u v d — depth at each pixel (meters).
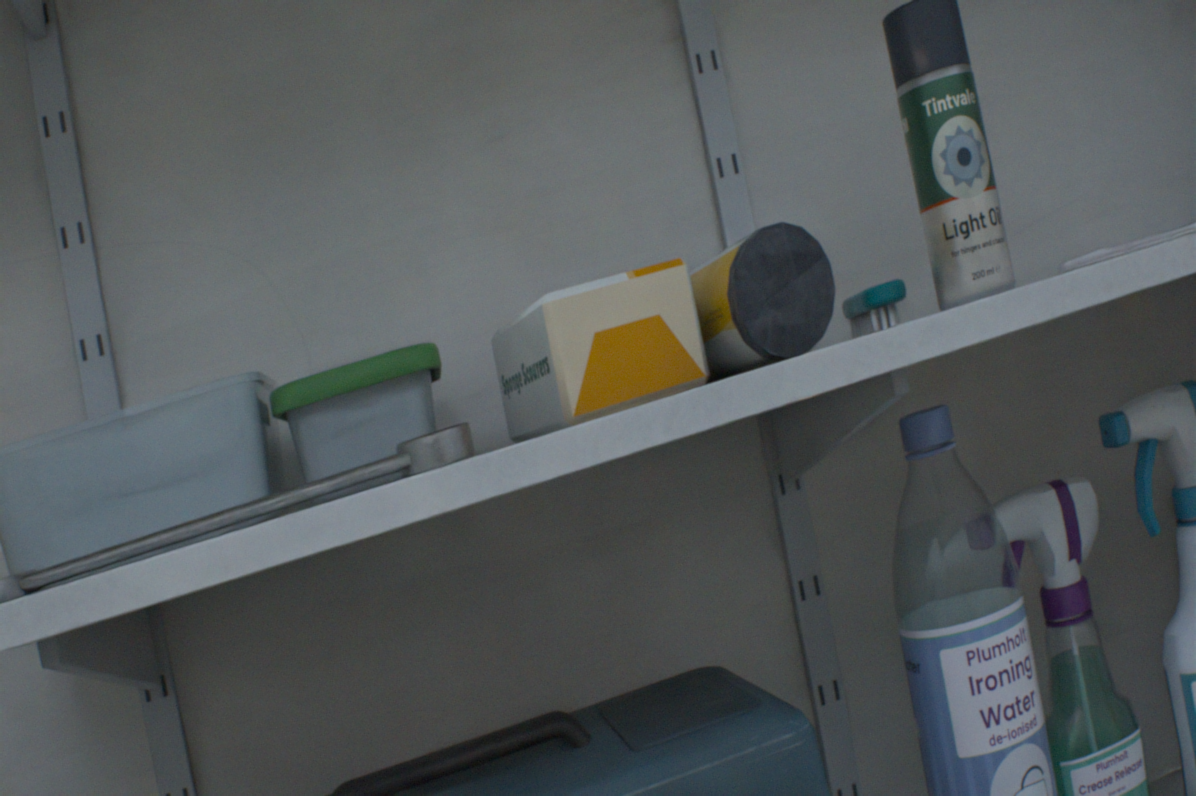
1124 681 0.948
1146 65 0.974
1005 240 0.773
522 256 0.882
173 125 0.845
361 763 0.849
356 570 0.854
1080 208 0.958
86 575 0.824
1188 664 0.776
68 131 0.821
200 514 0.838
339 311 0.859
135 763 0.824
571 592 0.878
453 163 0.877
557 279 0.886
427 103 0.875
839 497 0.914
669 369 0.684
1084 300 0.656
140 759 0.824
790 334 0.673
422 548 0.862
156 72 0.844
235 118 0.852
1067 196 0.956
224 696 0.836
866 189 0.928
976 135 0.767
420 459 0.613
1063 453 0.946
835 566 0.912
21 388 0.821
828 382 0.630
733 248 0.695
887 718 0.914
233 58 0.854
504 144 0.883
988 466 0.935
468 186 0.878
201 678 0.834
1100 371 0.955
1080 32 0.964
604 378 0.672
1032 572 0.938
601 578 0.882
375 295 0.864
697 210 0.905
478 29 0.883
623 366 0.676
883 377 0.681
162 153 0.843
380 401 0.862
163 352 0.838
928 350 0.640
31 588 0.581
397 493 0.592
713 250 0.906
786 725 0.660
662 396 0.685
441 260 0.872
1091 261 0.812
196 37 0.850
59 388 0.825
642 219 0.898
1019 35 0.955
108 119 0.838
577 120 0.893
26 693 0.813
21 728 0.812
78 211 0.821
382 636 0.855
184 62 0.848
